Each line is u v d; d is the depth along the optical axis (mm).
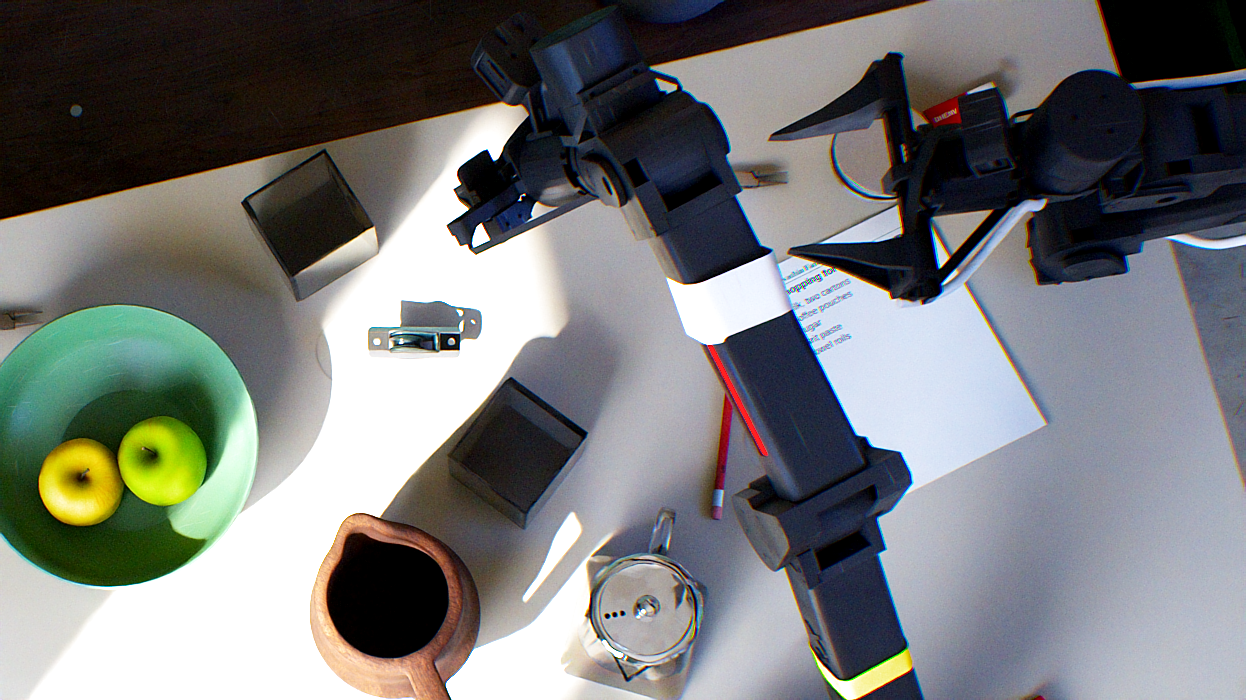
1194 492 1617
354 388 1708
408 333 1677
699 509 1659
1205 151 1402
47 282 1755
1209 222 1527
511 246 1714
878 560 1367
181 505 1701
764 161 1702
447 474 1687
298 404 1711
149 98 2082
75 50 2100
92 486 1650
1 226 1768
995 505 1633
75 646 1697
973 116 1333
